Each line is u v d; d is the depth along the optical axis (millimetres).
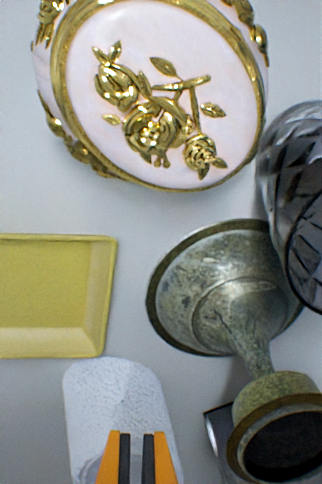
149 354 478
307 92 393
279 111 396
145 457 133
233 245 427
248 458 373
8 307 431
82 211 409
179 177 335
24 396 479
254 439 388
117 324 459
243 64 316
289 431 393
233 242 427
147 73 302
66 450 514
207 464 549
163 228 425
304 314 482
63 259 419
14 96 366
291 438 390
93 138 319
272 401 343
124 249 428
